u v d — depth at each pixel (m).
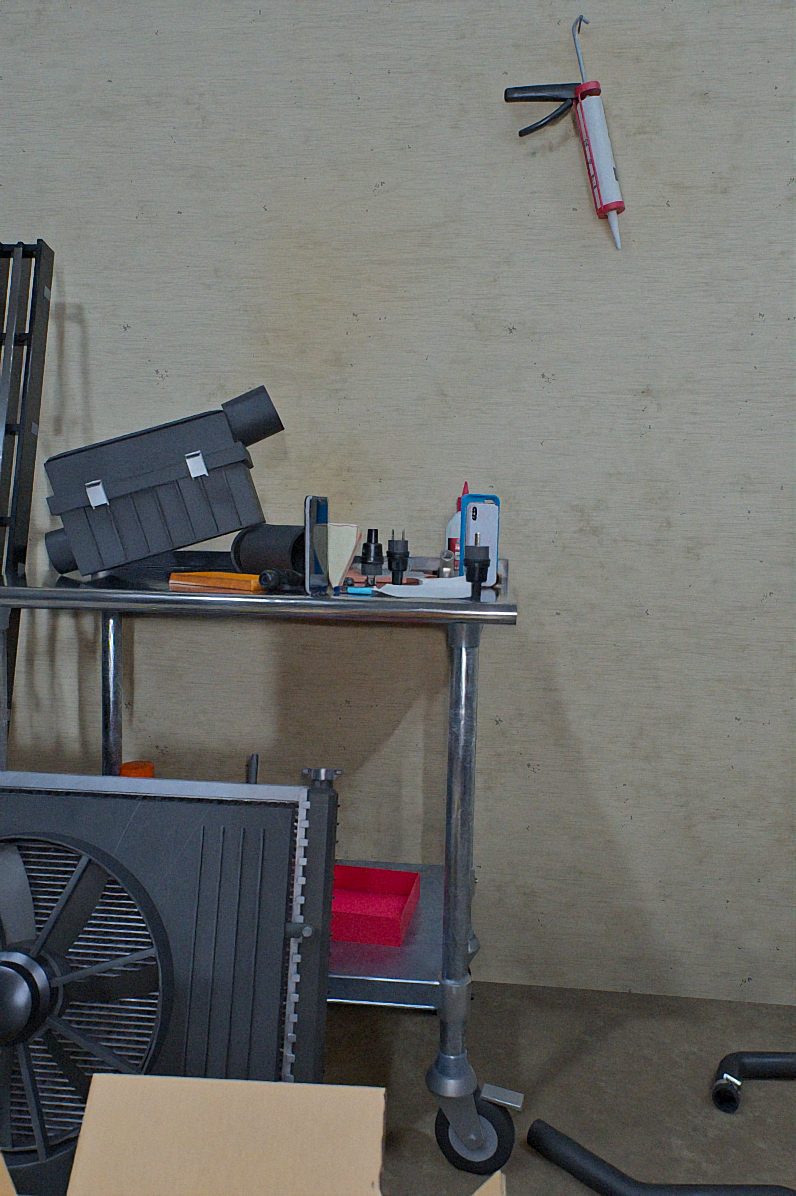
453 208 1.836
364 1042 1.728
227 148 1.870
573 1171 1.376
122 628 1.979
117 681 1.858
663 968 1.926
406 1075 1.629
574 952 1.942
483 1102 1.375
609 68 1.786
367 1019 1.807
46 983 1.234
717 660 1.861
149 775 1.684
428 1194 1.347
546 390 1.849
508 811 1.930
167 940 1.278
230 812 1.302
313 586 1.315
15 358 1.792
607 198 1.754
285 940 1.283
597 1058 1.697
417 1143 1.455
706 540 1.843
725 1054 1.722
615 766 1.900
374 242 1.857
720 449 1.825
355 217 1.857
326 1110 0.927
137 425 1.938
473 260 1.841
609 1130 1.498
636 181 1.798
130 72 1.876
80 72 1.886
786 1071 1.637
